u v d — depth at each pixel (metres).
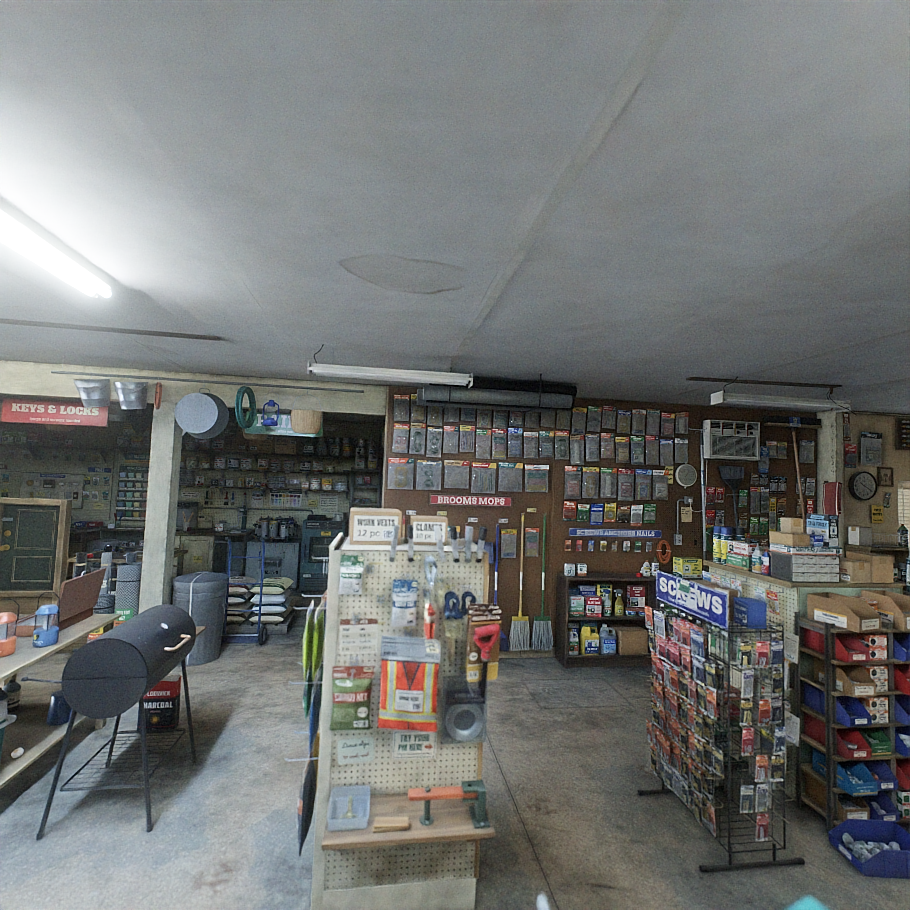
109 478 7.735
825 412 5.563
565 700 4.091
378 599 2.082
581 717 3.805
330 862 2.000
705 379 4.122
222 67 1.139
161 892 2.107
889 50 1.037
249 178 1.561
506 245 1.937
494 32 1.024
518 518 5.081
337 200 1.665
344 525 7.610
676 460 5.381
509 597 5.025
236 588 5.505
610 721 3.759
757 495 5.507
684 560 5.087
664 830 2.594
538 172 1.476
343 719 1.965
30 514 5.206
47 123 1.350
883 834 2.552
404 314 2.797
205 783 2.841
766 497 5.484
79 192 1.682
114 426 7.799
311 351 3.718
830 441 5.485
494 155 1.406
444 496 4.965
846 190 1.514
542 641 4.942
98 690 2.433
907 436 5.522
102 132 1.376
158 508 4.570
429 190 1.588
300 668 4.557
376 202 1.668
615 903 2.133
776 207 1.615
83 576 3.211
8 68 1.170
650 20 0.986
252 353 3.851
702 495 5.239
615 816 2.687
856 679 2.718
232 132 1.354
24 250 1.949
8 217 1.775
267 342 3.509
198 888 2.132
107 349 3.905
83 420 4.832
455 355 3.673
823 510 5.441
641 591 5.161
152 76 1.174
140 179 1.591
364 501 8.173
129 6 1.000
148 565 4.533
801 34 1.007
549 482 5.151
